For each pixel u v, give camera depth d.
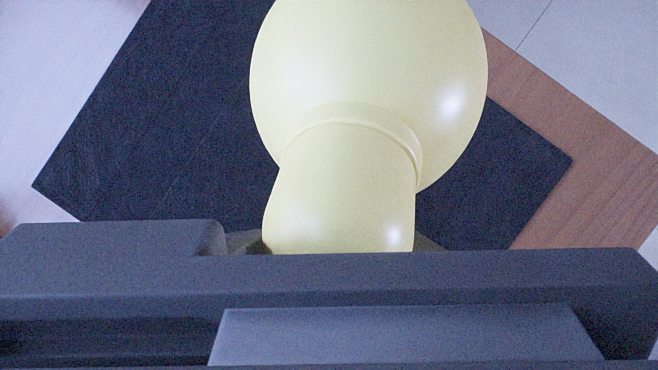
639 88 1.081
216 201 0.349
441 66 0.103
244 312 0.050
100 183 0.351
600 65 1.081
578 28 1.078
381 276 0.051
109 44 0.350
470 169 0.343
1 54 0.353
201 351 0.055
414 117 0.102
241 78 0.344
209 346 0.056
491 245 0.345
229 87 0.345
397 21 0.101
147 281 0.052
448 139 0.110
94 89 0.348
